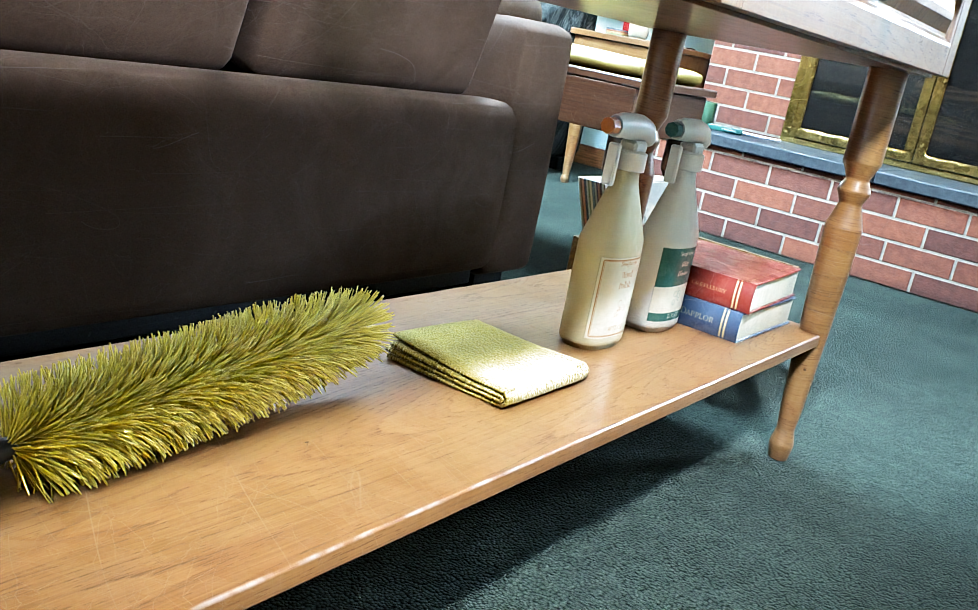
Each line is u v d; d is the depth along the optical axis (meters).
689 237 1.199
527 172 1.954
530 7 1.916
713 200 3.217
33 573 0.527
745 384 1.744
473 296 1.224
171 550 0.572
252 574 0.564
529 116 1.904
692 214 1.201
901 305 2.694
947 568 1.188
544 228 2.806
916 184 2.820
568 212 3.143
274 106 1.388
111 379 0.622
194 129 1.291
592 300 1.073
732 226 3.188
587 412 0.912
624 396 0.973
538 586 0.979
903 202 2.865
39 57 1.123
